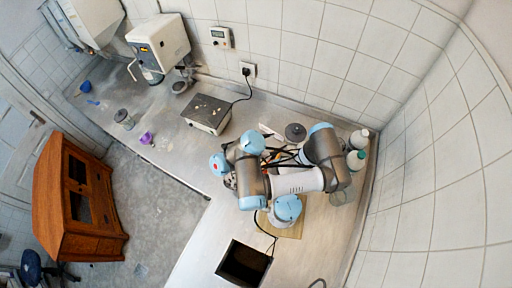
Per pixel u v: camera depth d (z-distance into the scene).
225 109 0.910
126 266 1.340
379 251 0.438
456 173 0.256
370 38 0.508
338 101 0.821
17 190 0.926
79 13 0.613
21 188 0.973
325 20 0.542
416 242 0.303
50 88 1.119
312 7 0.524
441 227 0.245
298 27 0.615
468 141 0.239
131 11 0.863
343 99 0.795
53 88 1.149
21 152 0.953
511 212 0.092
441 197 0.282
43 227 0.769
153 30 0.675
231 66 0.962
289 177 0.402
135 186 1.768
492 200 0.139
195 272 0.638
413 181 0.422
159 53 0.749
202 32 0.833
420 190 0.374
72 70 1.282
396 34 0.443
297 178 0.399
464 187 0.220
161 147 0.948
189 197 1.694
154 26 0.697
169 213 1.619
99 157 1.946
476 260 0.124
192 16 0.765
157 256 1.408
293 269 0.627
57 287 1.085
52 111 1.201
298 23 0.600
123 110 0.956
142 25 0.730
